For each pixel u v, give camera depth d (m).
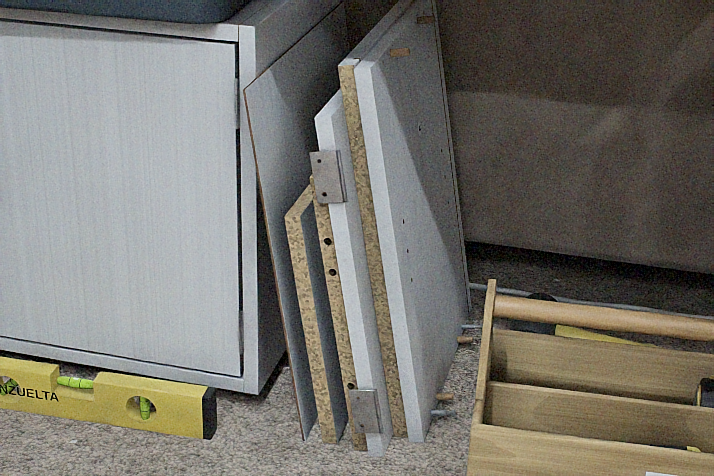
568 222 1.431
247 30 1.057
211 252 1.167
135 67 1.101
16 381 1.206
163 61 1.091
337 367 1.189
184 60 1.085
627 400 1.143
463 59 1.370
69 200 1.184
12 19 1.124
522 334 1.236
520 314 1.114
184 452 1.168
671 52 1.303
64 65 1.120
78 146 1.154
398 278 1.118
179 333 1.219
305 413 1.192
